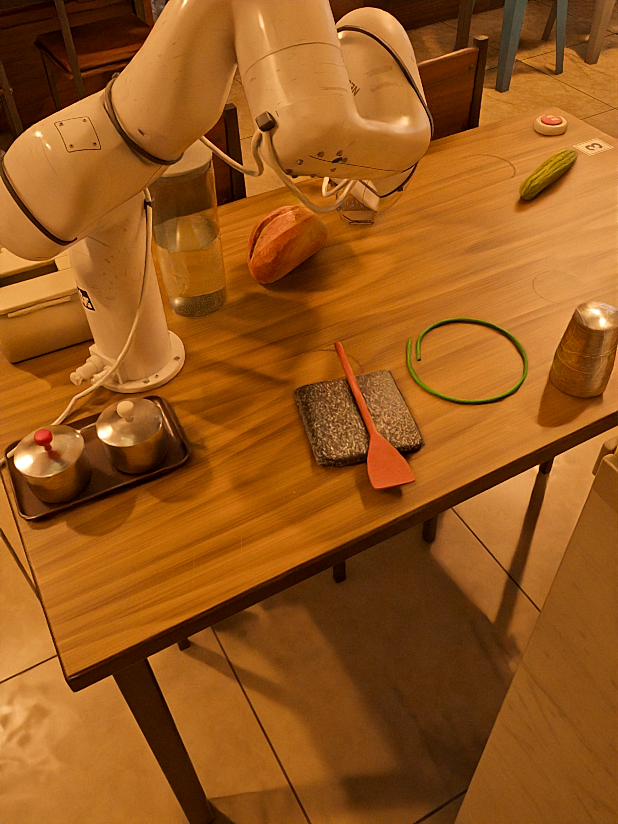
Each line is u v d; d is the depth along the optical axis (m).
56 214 0.660
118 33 2.552
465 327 1.014
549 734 0.528
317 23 0.563
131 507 0.822
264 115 0.563
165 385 0.956
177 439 0.882
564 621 0.451
